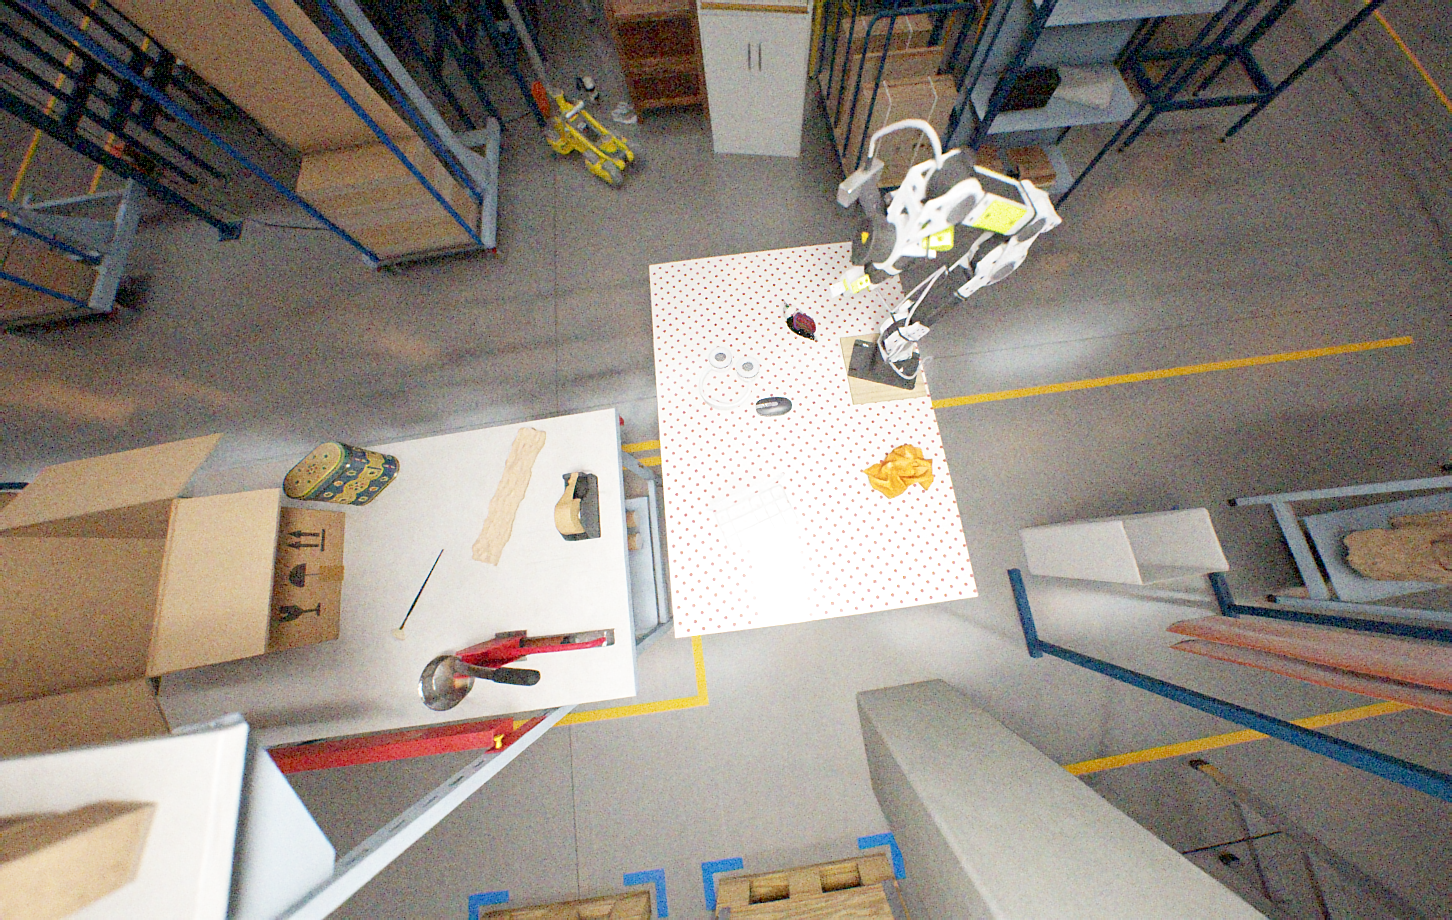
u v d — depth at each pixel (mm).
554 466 959
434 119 1549
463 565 908
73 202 1933
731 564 833
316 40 1186
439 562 910
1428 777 566
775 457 884
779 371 931
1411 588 1367
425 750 666
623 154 1951
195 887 277
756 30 1564
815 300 974
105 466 708
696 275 997
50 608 699
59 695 580
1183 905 525
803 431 897
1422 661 636
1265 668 800
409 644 869
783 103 1828
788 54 1635
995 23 1403
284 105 1337
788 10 1488
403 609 887
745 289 985
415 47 1717
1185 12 1201
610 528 922
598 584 894
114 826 269
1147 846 625
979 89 1549
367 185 1497
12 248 1612
